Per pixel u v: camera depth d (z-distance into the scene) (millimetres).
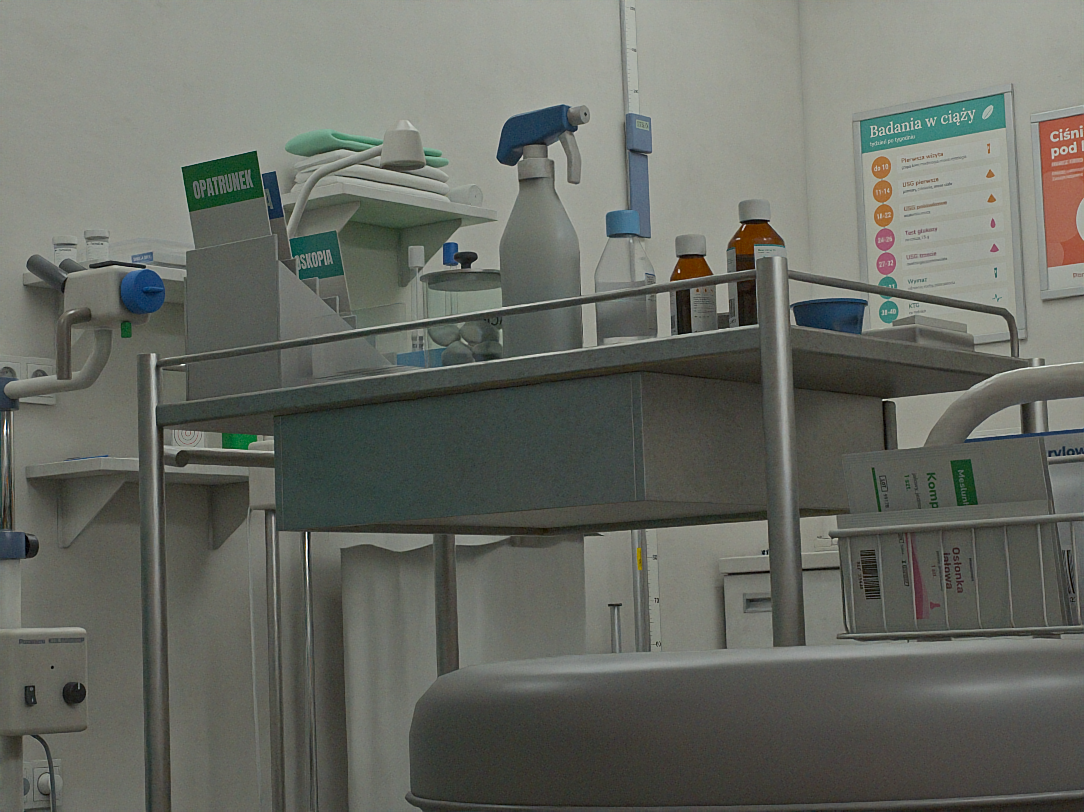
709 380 2069
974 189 5959
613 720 842
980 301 5931
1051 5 5862
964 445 1603
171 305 4505
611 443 2008
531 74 5417
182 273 4262
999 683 834
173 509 4462
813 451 2187
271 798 4589
